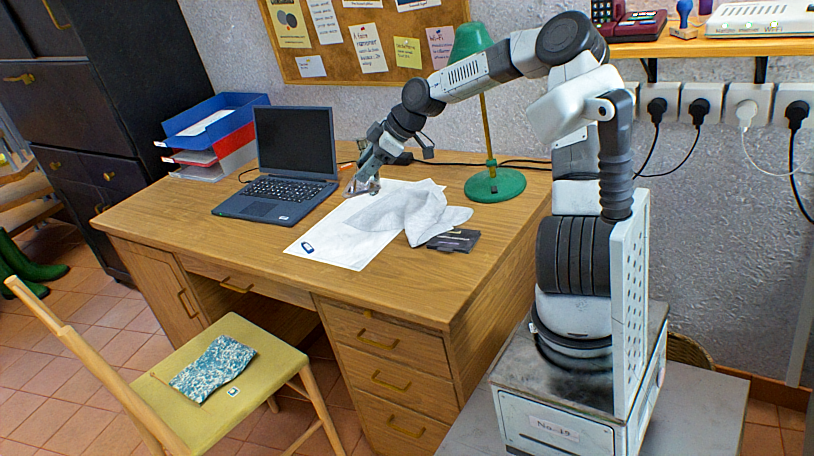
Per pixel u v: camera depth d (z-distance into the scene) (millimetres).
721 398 1039
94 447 2075
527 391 842
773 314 1533
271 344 1646
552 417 843
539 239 825
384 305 1224
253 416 2044
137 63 2044
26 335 2778
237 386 1530
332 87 1961
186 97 2219
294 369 1551
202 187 1947
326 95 1998
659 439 996
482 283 1233
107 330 2676
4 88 2376
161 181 2067
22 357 2632
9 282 1326
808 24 1001
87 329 2719
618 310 663
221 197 1848
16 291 1309
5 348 2721
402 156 1763
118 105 2011
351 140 2055
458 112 1730
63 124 2260
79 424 2190
